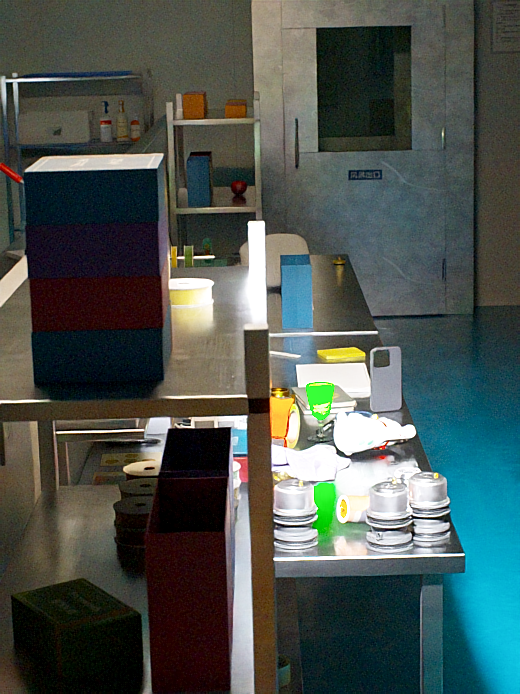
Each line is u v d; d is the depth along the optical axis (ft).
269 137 29.957
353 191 30.051
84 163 6.313
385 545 9.664
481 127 30.909
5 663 6.745
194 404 5.930
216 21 30.470
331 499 10.770
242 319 7.443
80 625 6.573
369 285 30.428
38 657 6.775
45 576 7.803
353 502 10.032
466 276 30.524
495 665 14.076
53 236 6.094
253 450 5.968
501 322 29.759
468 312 30.671
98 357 6.194
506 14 30.440
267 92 29.782
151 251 6.107
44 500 9.055
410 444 12.103
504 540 17.422
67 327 6.166
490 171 31.088
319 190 30.045
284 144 29.863
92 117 29.718
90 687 6.479
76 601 6.849
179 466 7.944
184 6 30.409
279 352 15.499
